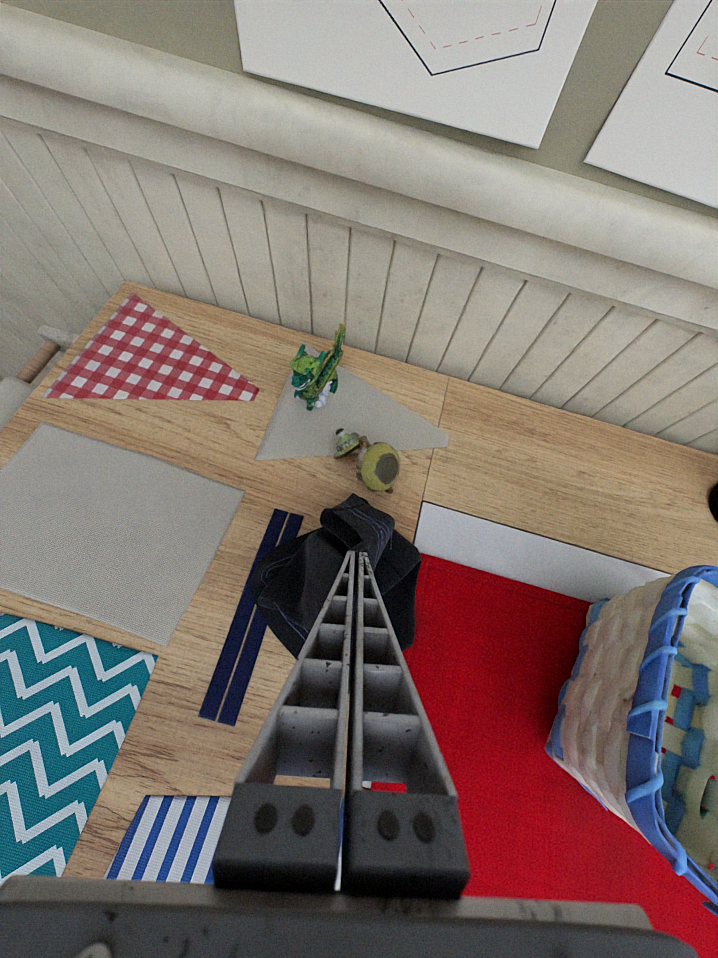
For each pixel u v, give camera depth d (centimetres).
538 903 7.2
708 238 24.3
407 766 10.1
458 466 38.0
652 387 38.9
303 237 34.0
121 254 41.7
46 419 34.5
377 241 32.5
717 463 42.5
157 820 24.3
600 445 41.4
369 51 21.9
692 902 25.9
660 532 37.9
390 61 22.0
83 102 27.5
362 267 35.2
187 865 23.6
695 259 25.2
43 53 24.5
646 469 40.9
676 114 21.0
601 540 36.6
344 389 40.1
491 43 20.4
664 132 21.8
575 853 26.1
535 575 34.3
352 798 7.7
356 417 38.8
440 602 32.0
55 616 28.2
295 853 6.6
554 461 39.8
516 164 24.5
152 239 38.7
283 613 28.5
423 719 9.4
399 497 35.8
